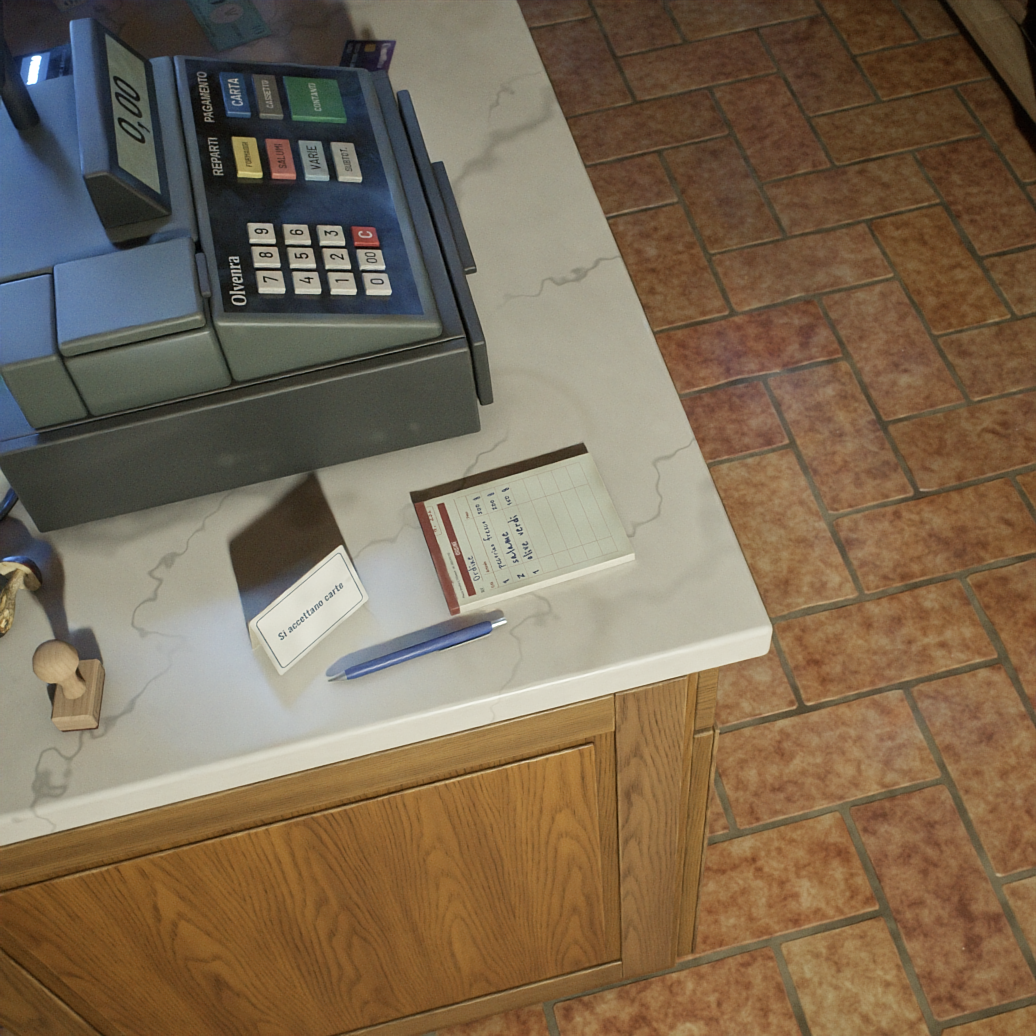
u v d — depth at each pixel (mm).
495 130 1353
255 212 1065
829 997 1752
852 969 1770
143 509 1103
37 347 978
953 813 1881
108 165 1006
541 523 1067
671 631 1014
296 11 1490
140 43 1476
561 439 1125
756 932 1806
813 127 2713
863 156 2652
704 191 2627
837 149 2669
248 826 1105
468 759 1092
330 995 1459
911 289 2444
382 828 1159
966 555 2117
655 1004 1762
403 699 997
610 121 2763
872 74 2791
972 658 2015
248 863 1151
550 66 2878
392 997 1512
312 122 1153
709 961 1791
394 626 1033
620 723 1106
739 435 2282
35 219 1056
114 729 999
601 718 1091
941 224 2532
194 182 1071
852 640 2046
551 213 1280
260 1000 1421
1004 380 2310
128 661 1031
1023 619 2046
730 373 2361
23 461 1026
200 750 984
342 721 990
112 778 976
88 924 1172
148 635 1043
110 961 1247
